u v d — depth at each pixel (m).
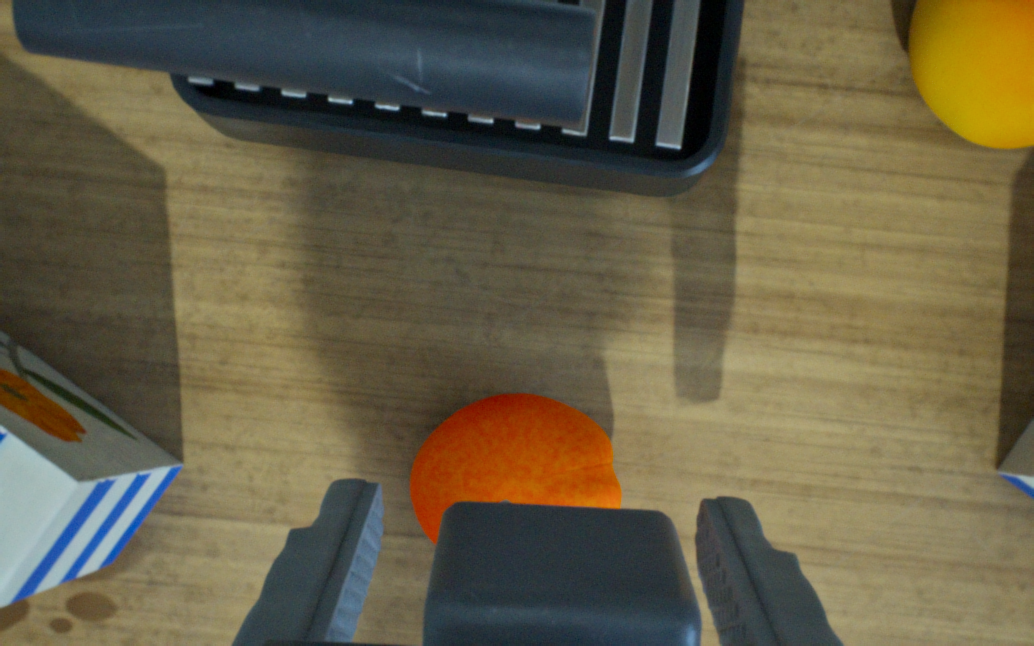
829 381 0.348
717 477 0.347
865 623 0.345
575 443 0.311
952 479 0.347
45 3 0.132
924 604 0.345
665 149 0.308
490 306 0.350
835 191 0.352
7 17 0.355
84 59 0.137
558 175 0.326
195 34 0.132
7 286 0.351
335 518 0.272
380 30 0.131
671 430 0.348
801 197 0.351
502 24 0.131
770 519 0.346
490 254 0.351
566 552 0.170
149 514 0.347
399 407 0.348
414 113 0.341
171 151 0.353
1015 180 0.352
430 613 0.156
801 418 0.348
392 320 0.350
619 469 0.347
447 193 0.352
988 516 0.346
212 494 0.347
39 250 0.351
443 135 0.309
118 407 0.349
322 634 0.220
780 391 0.348
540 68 0.131
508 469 0.305
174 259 0.351
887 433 0.348
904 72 0.353
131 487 0.308
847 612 0.345
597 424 0.325
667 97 0.307
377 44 0.131
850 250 0.351
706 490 0.347
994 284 0.350
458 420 0.317
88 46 0.134
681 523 0.346
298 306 0.350
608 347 0.349
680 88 0.307
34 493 0.264
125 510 0.318
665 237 0.351
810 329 0.349
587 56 0.131
